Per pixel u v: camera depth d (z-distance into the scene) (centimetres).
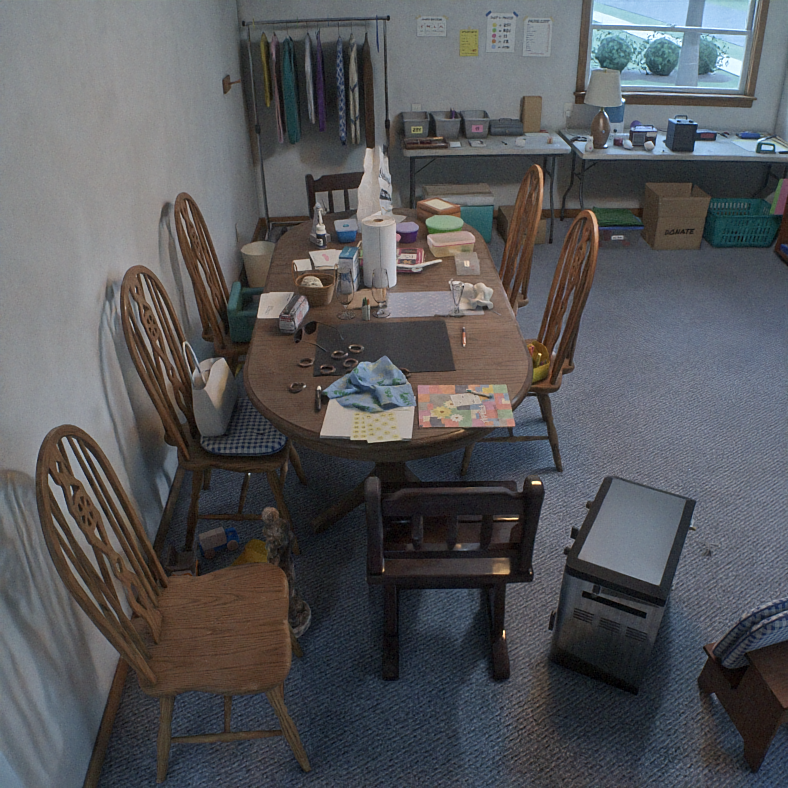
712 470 323.5
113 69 249.3
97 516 179.9
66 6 206.5
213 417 262.2
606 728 219.4
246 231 528.1
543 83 542.4
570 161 576.7
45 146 194.3
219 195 434.2
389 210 382.8
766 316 449.3
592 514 233.5
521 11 513.2
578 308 280.3
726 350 413.8
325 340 274.0
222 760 213.5
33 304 186.6
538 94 546.9
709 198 519.1
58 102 202.6
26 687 170.8
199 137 383.9
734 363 401.5
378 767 211.3
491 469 328.5
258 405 240.4
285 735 202.1
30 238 185.2
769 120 560.9
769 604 195.8
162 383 255.8
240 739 202.0
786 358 405.3
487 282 315.4
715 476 319.9
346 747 217.1
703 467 325.5
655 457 332.6
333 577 276.3
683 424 353.7
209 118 409.5
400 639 251.4
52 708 184.0
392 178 579.4
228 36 470.9
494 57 530.9
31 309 185.3
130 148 268.7
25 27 180.1
